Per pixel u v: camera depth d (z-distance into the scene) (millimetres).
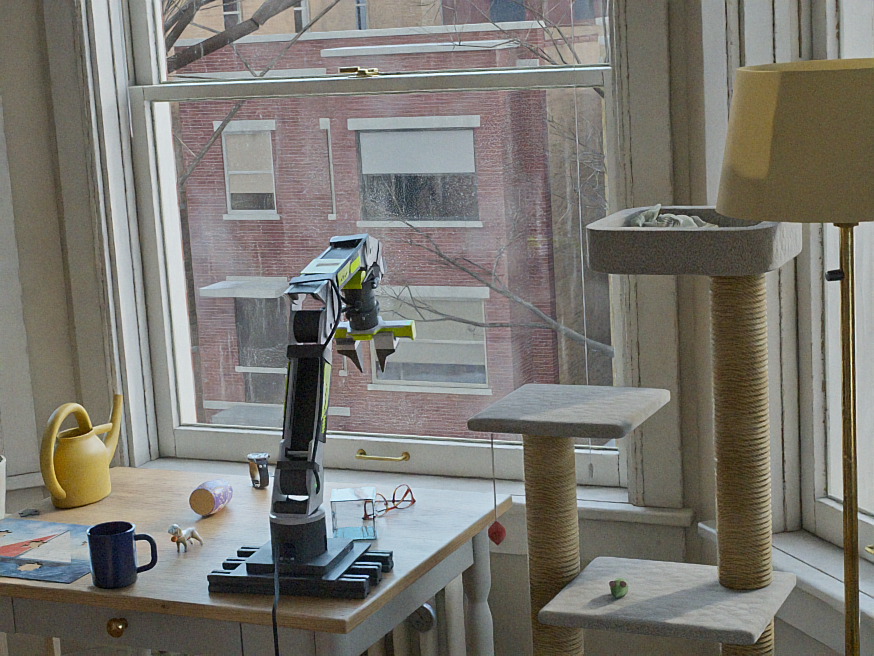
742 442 2780
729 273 2571
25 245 3942
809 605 3059
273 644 2814
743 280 2728
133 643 2934
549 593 2976
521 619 3662
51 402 4019
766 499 2811
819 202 2293
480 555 3274
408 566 2921
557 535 2954
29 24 3870
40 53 3888
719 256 2572
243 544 3095
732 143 2414
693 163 3300
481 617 3300
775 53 3090
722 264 2572
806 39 3114
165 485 3512
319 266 2999
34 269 3958
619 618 2744
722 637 2667
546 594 2978
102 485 3432
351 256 2988
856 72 2276
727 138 2445
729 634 2662
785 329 3186
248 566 2828
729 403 2775
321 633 2749
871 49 3165
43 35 3877
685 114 3301
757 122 2354
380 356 3208
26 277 3954
